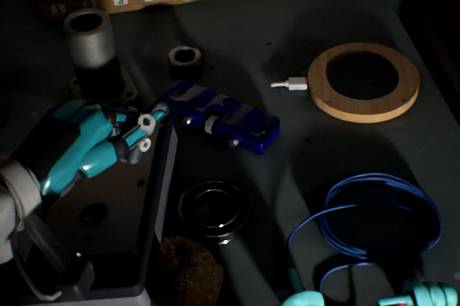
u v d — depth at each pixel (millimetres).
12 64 683
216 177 566
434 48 847
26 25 726
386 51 645
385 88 610
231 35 693
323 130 595
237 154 582
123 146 415
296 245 516
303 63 657
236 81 646
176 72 648
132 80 655
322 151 579
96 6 721
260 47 678
